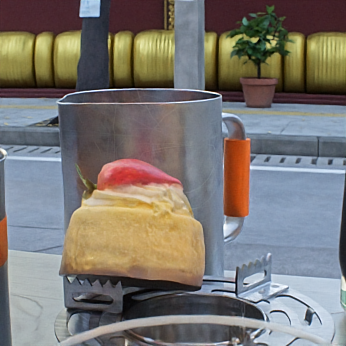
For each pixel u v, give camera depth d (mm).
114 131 474
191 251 403
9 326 417
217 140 506
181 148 480
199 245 411
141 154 474
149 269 385
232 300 434
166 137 475
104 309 413
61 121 480
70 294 416
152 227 394
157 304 436
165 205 402
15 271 668
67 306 419
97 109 472
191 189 489
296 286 630
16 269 674
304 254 3547
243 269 436
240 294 436
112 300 434
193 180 489
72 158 481
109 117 473
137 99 575
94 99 561
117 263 384
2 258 401
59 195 4782
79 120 473
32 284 635
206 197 499
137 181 407
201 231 419
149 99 576
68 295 417
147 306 432
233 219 606
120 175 408
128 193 405
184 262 398
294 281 643
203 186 496
